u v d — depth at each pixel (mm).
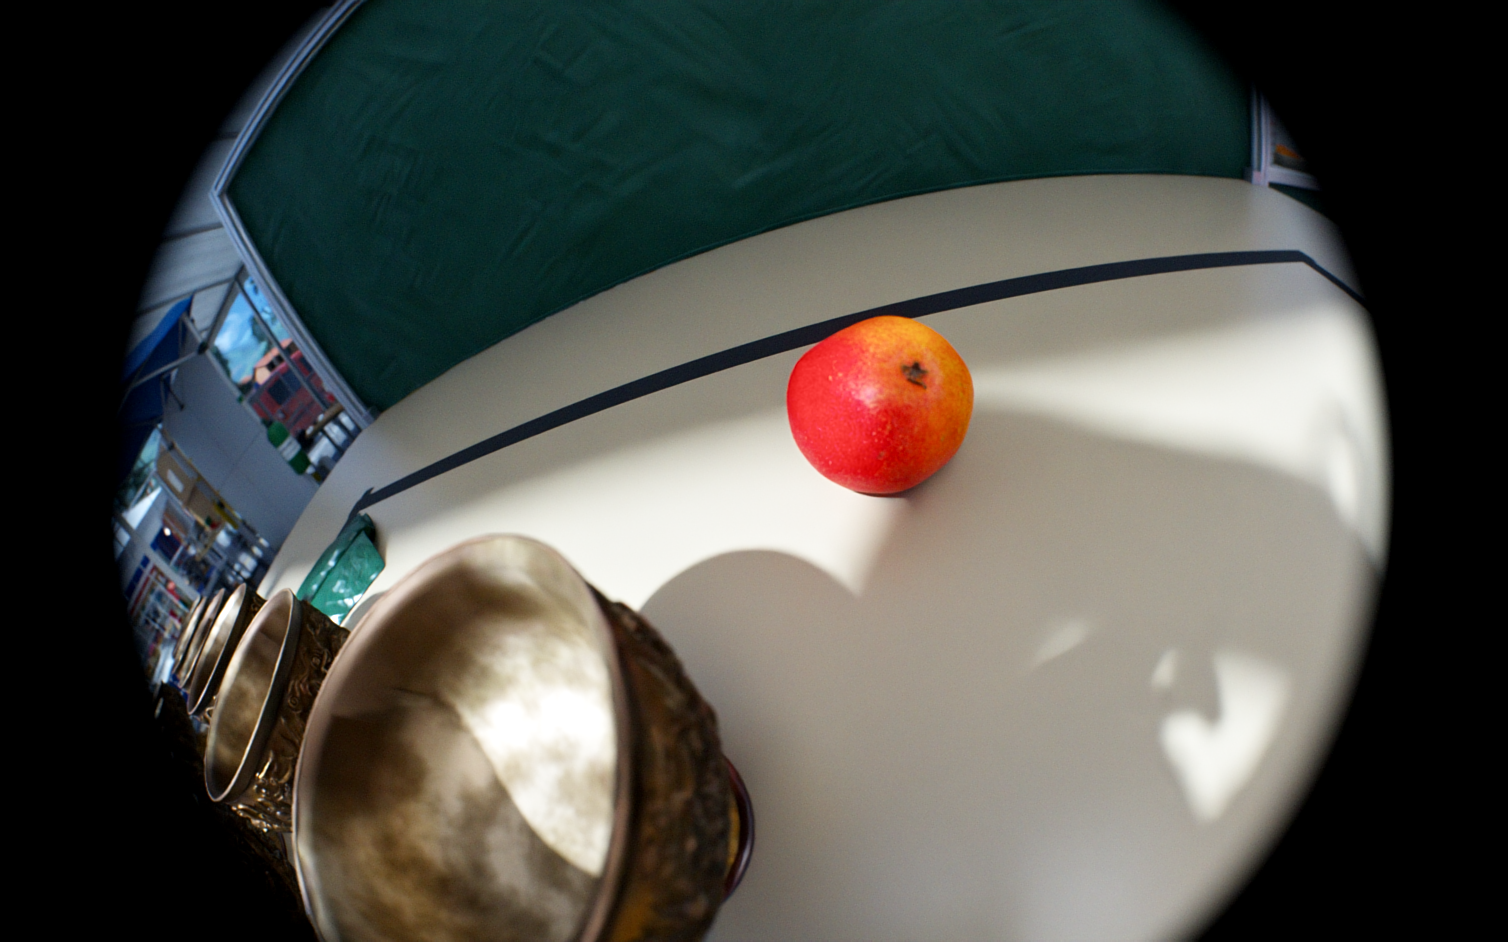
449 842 82
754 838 114
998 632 135
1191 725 83
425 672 102
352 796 67
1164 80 296
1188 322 194
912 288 317
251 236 421
